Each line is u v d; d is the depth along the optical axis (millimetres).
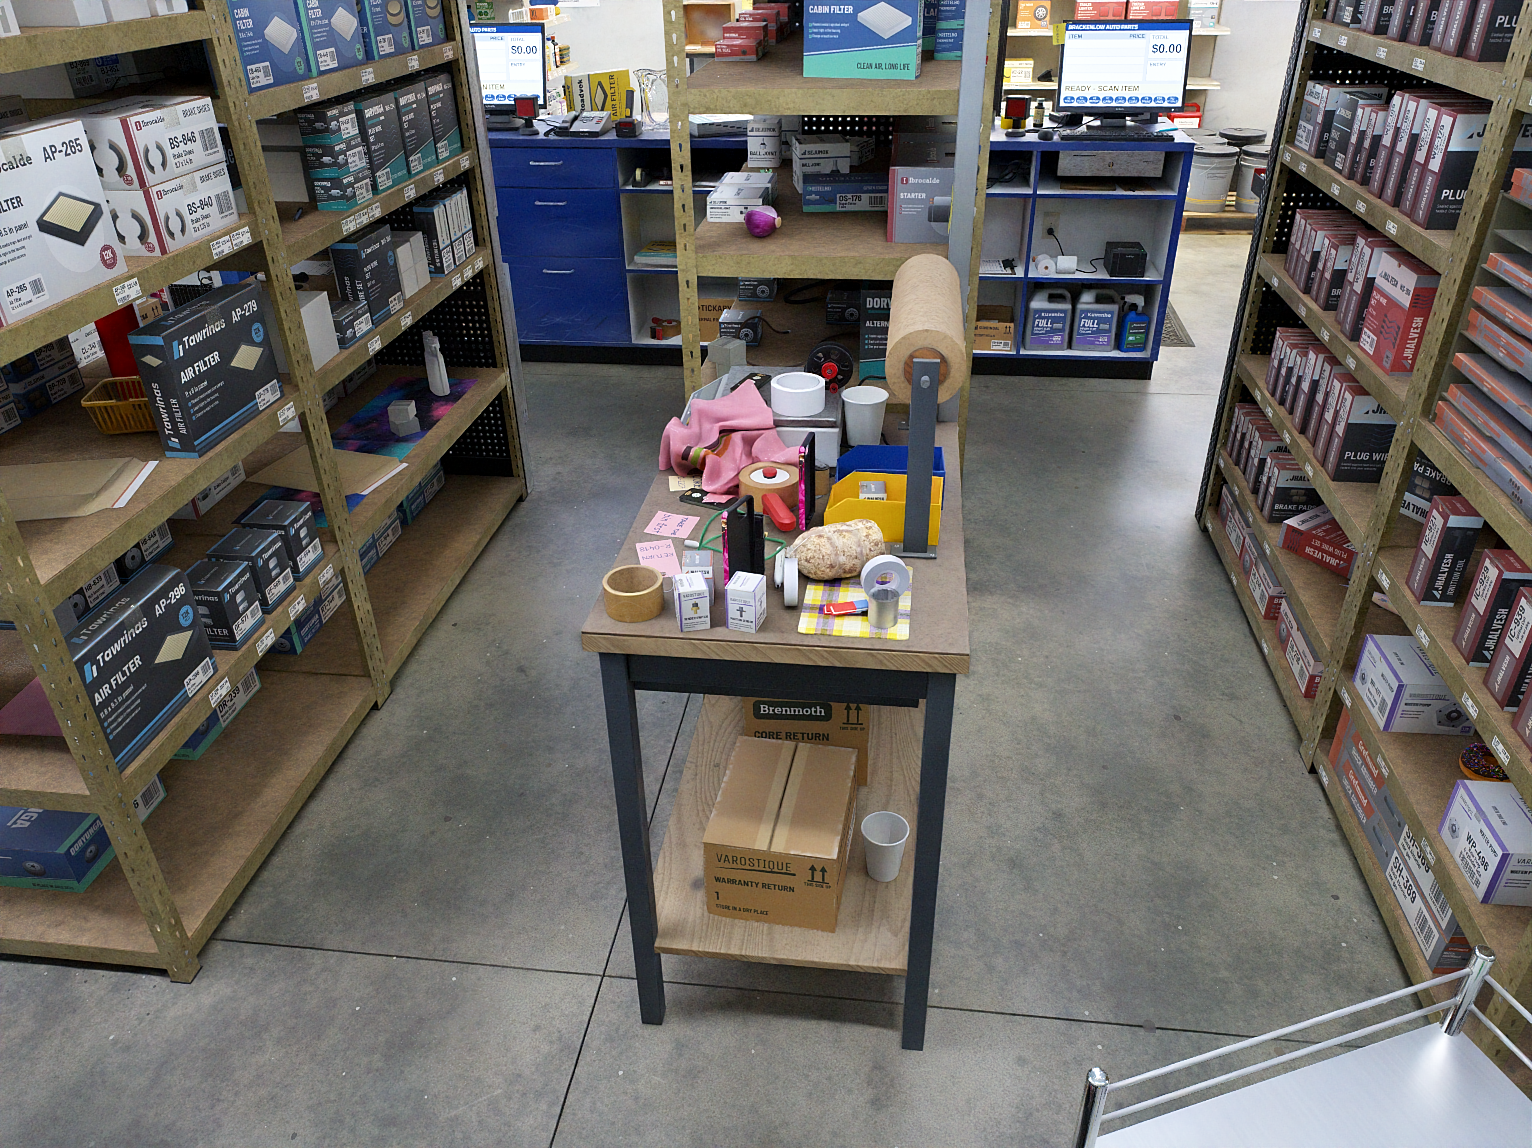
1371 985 2133
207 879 2307
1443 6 2224
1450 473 2049
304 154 2715
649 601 1624
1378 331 2444
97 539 1879
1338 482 2640
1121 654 3094
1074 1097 1941
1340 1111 1126
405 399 3509
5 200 1659
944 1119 1909
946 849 2459
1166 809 2558
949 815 2552
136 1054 2043
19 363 2314
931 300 1773
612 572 1665
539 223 4814
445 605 3368
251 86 2263
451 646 3177
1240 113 9043
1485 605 1948
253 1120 1926
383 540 3478
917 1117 1913
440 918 2311
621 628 1620
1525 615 1830
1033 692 2949
